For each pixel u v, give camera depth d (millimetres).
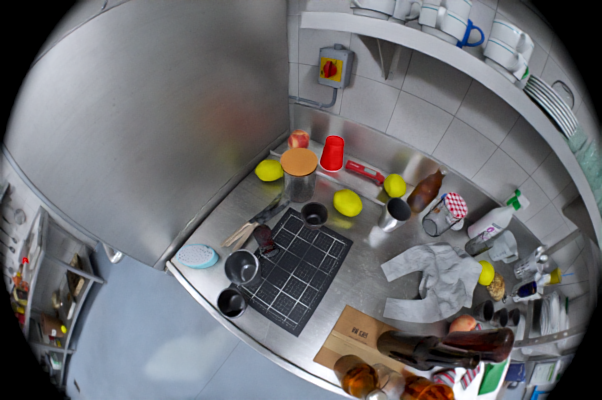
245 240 476
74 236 872
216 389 743
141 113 219
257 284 424
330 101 570
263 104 516
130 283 1087
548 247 274
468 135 366
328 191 589
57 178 98
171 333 933
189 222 475
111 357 613
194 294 388
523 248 385
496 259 437
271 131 633
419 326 356
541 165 210
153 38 144
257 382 819
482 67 106
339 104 562
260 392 775
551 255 264
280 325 371
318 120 639
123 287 1050
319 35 387
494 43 86
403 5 170
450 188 512
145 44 140
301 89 587
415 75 348
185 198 428
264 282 428
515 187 330
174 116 290
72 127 100
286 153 480
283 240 492
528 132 204
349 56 373
